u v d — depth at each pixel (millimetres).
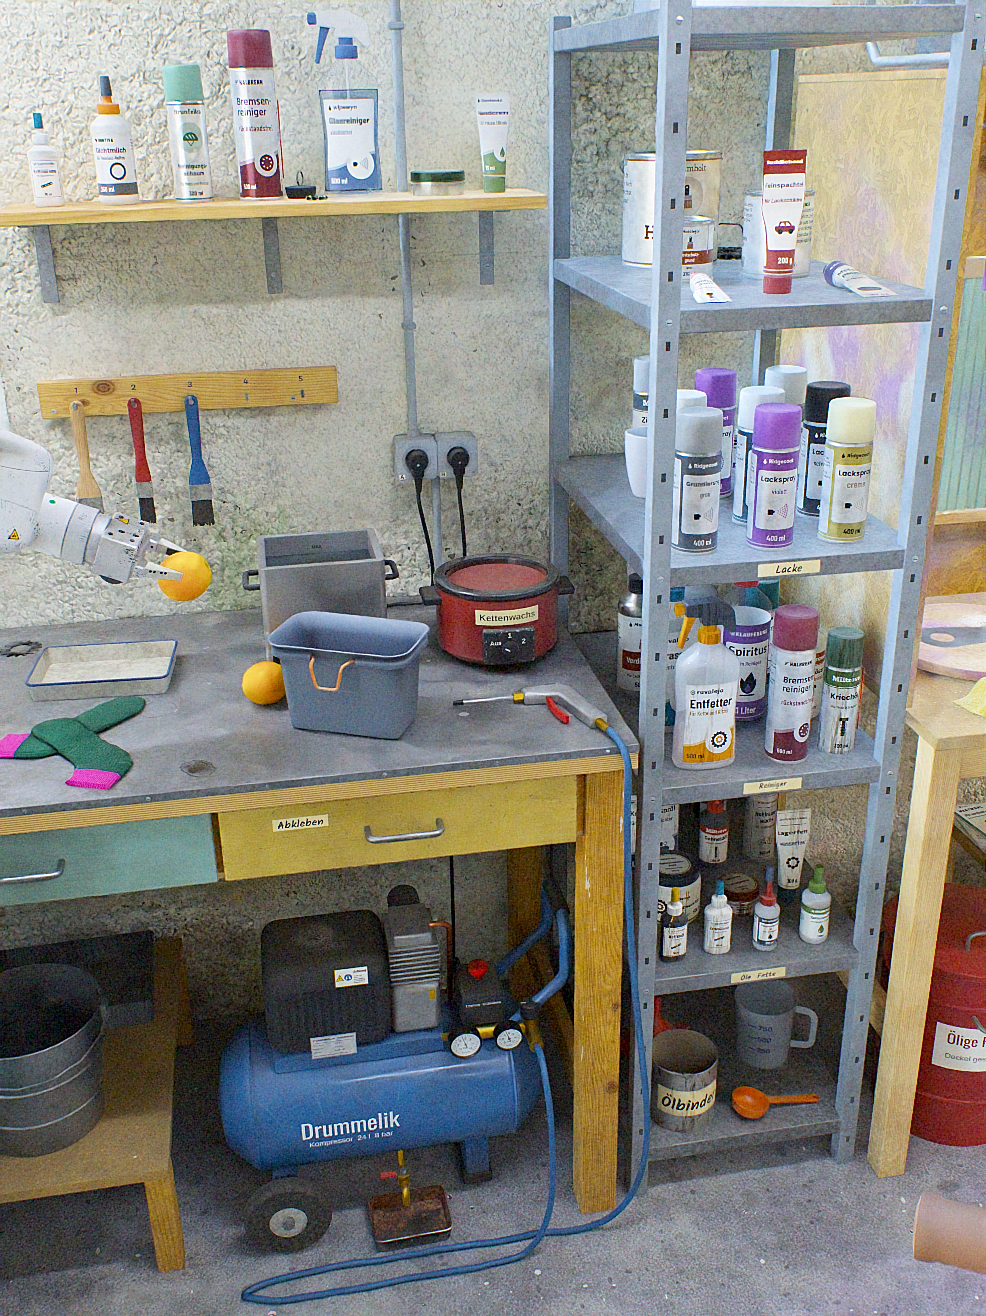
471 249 2162
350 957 2015
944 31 1563
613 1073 2065
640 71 2104
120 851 1748
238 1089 2060
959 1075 2236
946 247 1663
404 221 2105
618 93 2111
